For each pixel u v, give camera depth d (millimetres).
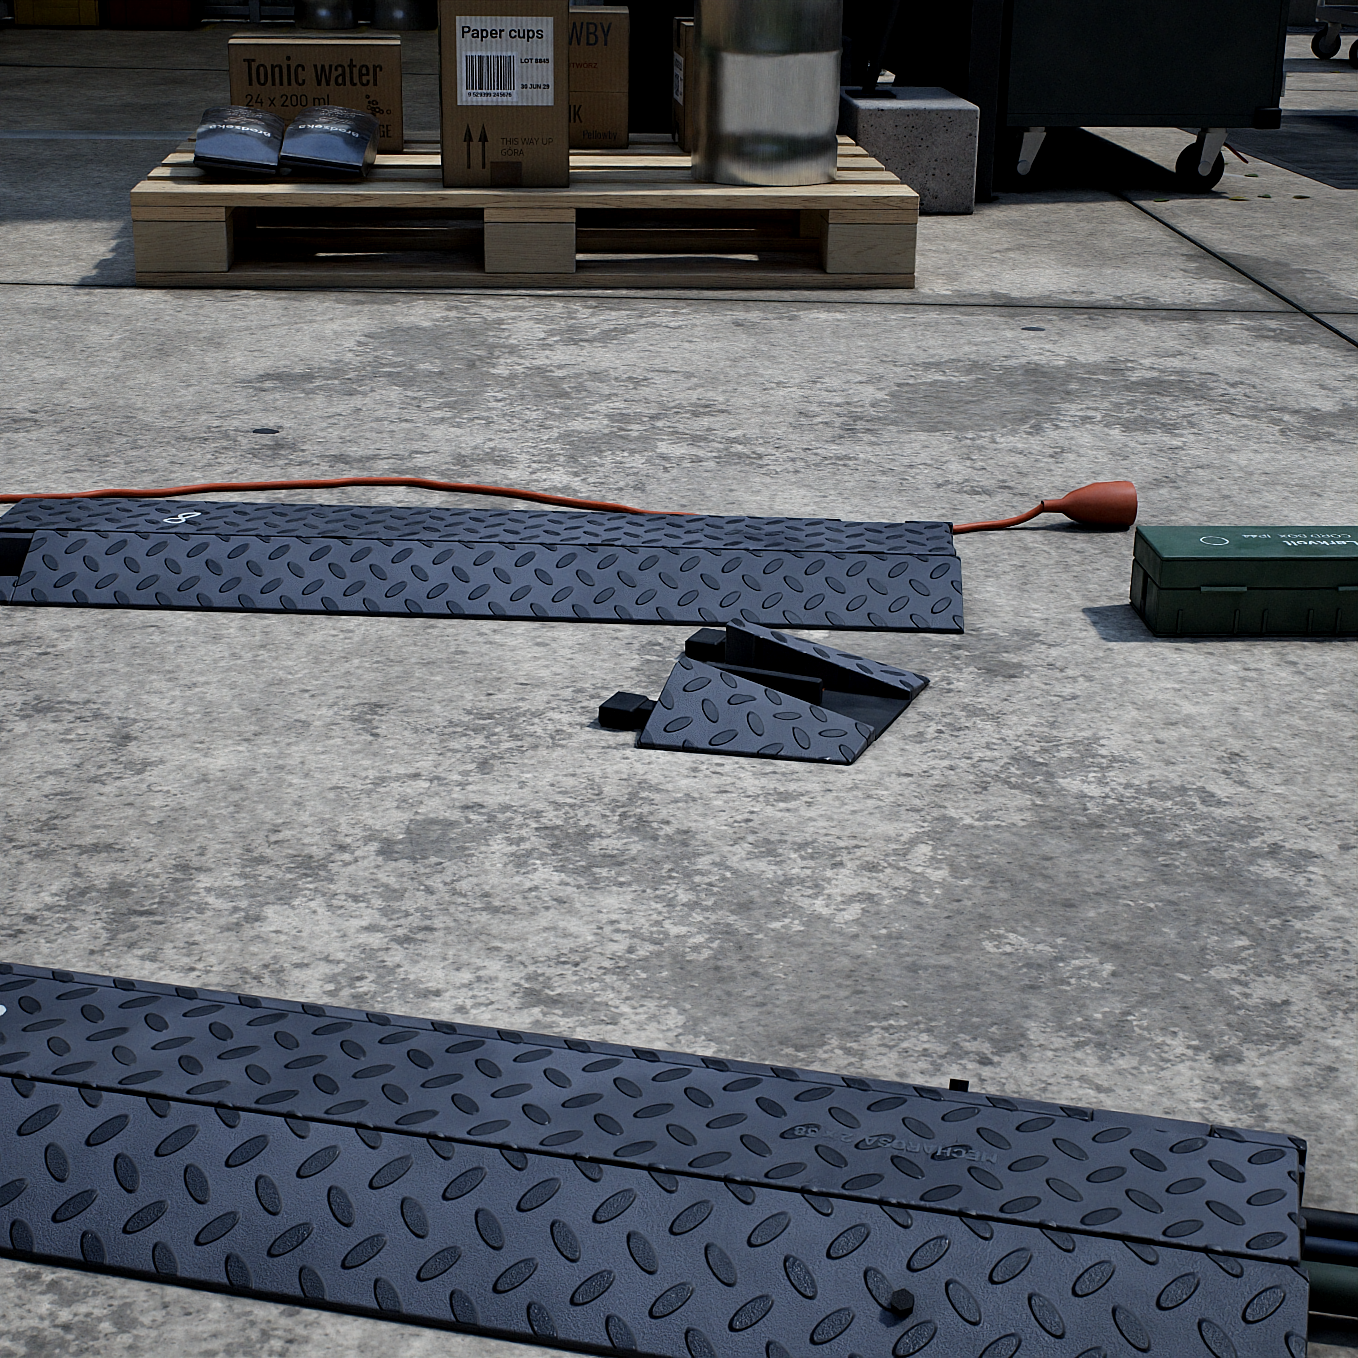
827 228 3558
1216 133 4620
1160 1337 1007
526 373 2968
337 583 2042
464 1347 1037
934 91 4519
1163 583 1980
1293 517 2369
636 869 1527
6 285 3500
